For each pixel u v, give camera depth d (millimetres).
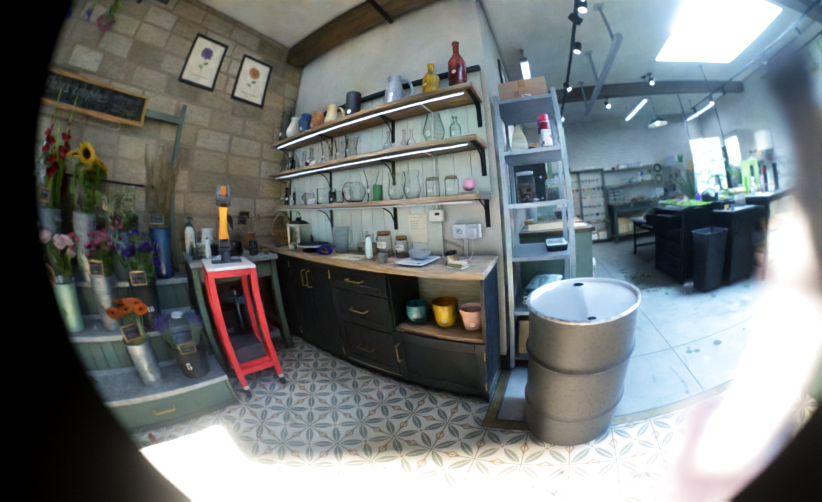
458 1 1644
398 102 1350
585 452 416
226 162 1408
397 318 1160
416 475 394
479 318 1082
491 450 545
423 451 543
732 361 447
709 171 2270
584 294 847
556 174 5477
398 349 1081
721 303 1028
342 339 1218
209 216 1200
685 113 4488
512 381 1067
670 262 1964
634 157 4945
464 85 1223
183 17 765
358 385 1001
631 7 1675
